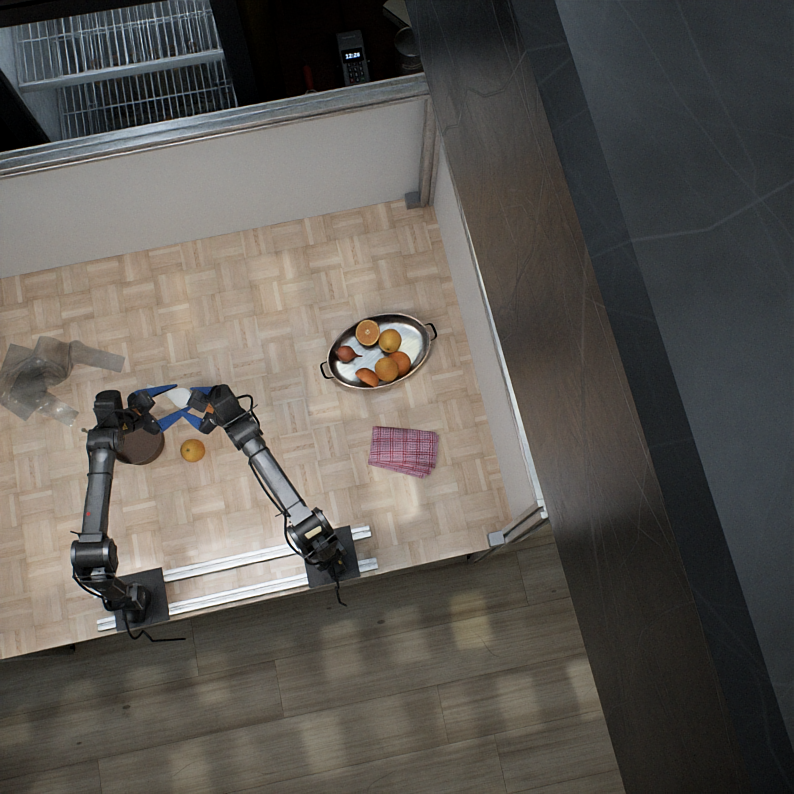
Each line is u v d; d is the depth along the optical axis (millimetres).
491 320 1965
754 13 114
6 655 2371
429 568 3326
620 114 110
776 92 111
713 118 110
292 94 2784
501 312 169
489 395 2426
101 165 2177
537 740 3185
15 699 3193
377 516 2474
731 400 103
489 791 3142
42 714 3182
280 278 2639
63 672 3218
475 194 168
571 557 159
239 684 3216
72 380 2555
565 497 153
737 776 102
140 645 3244
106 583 2037
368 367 2575
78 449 2507
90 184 2248
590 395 124
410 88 2101
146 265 2643
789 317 105
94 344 2582
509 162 138
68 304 2610
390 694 3216
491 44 132
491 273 170
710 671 102
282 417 2538
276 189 2481
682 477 103
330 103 2088
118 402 2177
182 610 2376
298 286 2634
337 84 2795
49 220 2371
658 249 107
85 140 2056
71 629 2389
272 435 2525
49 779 3131
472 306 2396
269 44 3118
